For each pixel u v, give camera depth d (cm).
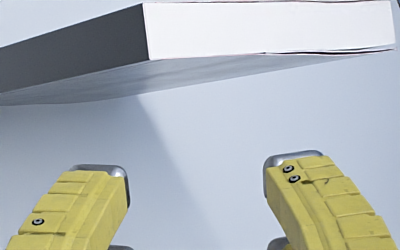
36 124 49.4
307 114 64.1
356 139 67.5
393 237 69.4
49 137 49.9
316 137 64.5
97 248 23.2
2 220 47.5
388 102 70.6
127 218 52.8
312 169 24.5
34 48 34.0
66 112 50.8
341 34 34.4
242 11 31.0
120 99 53.4
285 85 62.9
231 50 30.5
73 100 48.5
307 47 33.1
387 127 70.2
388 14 36.6
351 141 67.1
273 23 32.0
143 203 53.7
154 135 54.8
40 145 49.5
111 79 36.1
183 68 34.4
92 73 31.2
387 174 69.6
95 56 30.6
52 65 33.0
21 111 48.9
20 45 34.9
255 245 59.5
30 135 49.1
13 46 35.3
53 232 22.7
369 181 68.1
